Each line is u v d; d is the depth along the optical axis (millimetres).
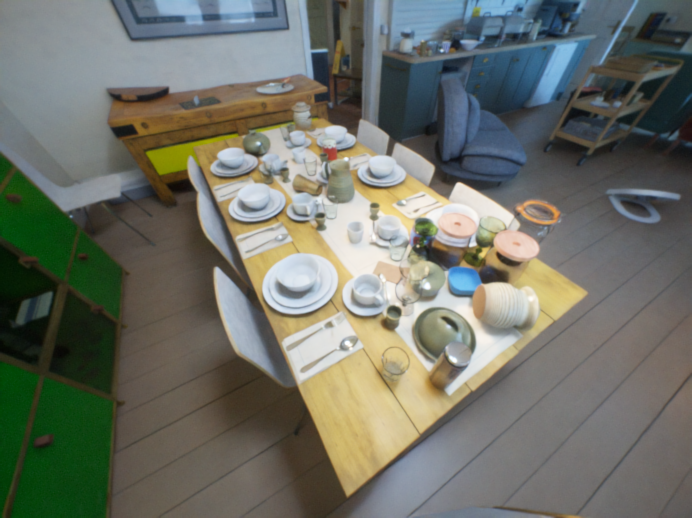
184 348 1502
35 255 1157
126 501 1058
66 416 989
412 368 686
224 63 2437
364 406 625
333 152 1431
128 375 1400
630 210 2387
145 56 2157
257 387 1355
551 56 3732
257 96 2263
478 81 3385
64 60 1964
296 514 1030
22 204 1205
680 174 2827
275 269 898
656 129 3117
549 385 1355
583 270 1893
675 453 1157
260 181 1340
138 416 1267
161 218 2340
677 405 1288
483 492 1072
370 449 567
